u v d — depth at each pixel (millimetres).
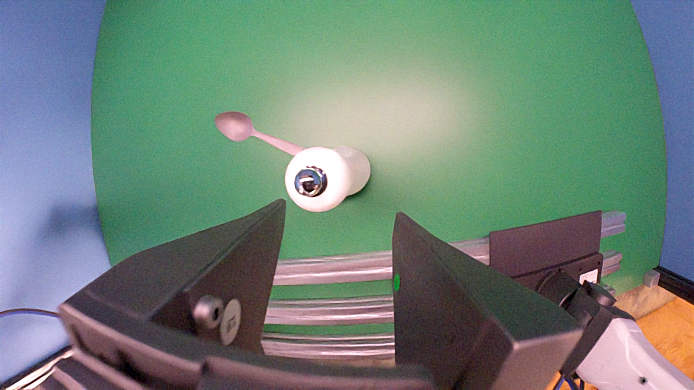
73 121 374
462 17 283
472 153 311
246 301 65
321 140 341
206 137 369
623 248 277
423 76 307
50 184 316
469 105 302
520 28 268
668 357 548
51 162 318
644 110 234
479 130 305
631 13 201
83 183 415
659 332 744
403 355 73
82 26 334
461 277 53
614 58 235
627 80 235
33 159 268
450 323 51
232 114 344
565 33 252
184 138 377
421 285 70
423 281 69
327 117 335
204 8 340
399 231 97
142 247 433
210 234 58
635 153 252
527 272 283
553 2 245
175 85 368
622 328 113
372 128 328
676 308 787
